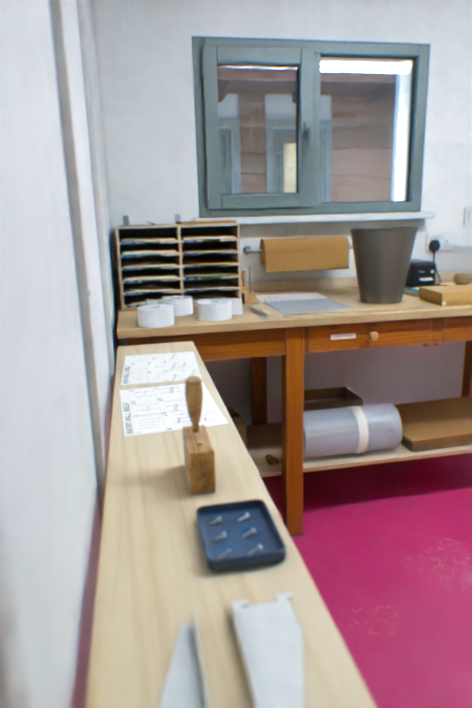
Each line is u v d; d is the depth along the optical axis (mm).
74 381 718
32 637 377
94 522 838
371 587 1864
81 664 596
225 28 2284
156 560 675
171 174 2383
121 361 1601
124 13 2199
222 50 2282
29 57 546
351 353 2760
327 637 546
